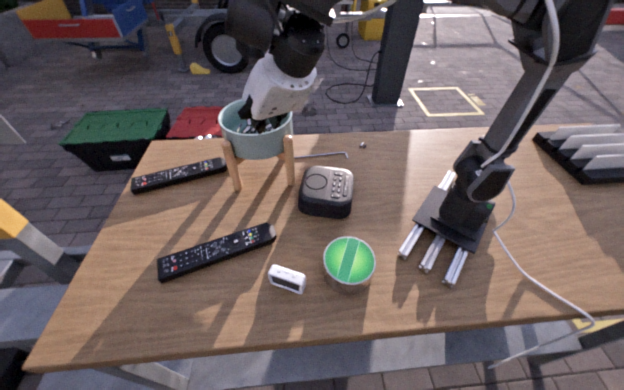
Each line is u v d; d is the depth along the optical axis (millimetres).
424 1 2136
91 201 1786
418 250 569
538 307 490
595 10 279
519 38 364
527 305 492
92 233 1611
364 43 4061
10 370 1063
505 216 638
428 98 2871
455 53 3827
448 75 3294
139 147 1852
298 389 1100
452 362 903
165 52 3674
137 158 1931
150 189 669
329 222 617
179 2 4674
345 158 779
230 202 654
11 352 1089
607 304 496
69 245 1551
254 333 452
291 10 333
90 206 1756
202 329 455
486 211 524
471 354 920
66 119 2473
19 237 525
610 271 542
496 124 435
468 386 1116
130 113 2021
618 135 765
